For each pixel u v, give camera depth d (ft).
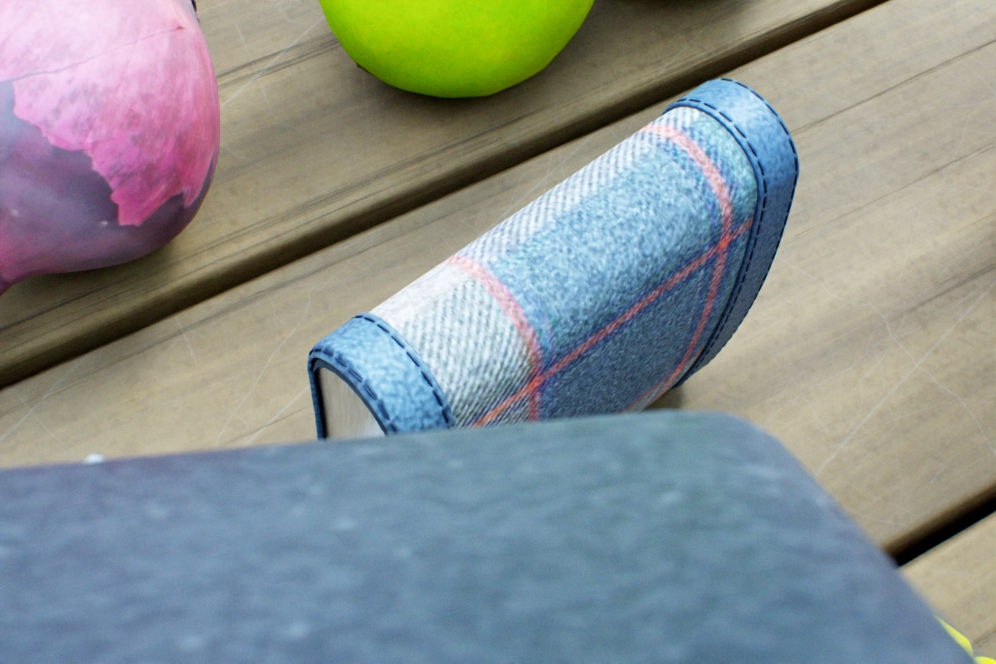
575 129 1.289
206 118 1.041
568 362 0.868
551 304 0.832
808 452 1.142
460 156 1.241
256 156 1.221
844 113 1.301
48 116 0.960
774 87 1.307
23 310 1.135
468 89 1.186
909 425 1.162
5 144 0.965
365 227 1.234
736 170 0.887
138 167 0.994
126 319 1.154
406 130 1.248
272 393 1.122
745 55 1.347
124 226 1.021
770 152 0.895
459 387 0.809
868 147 1.286
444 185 1.247
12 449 1.081
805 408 1.160
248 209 1.196
